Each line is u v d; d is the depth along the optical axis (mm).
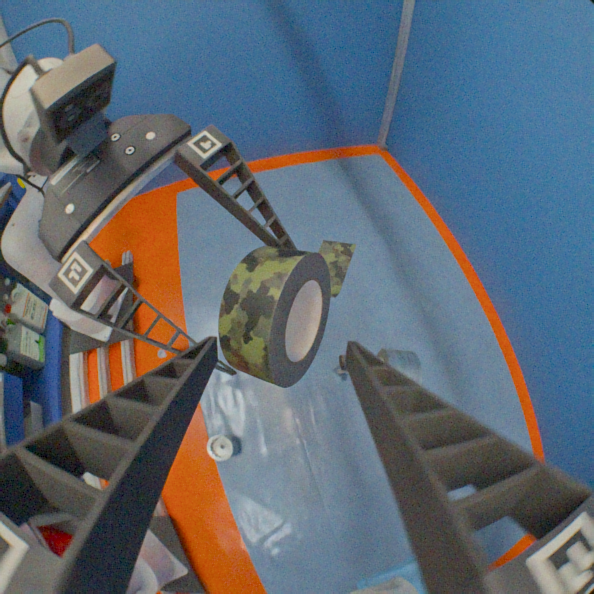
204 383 97
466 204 497
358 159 700
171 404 64
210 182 168
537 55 151
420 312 489
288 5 313
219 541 305
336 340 468
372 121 656
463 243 548
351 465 372
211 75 432
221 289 514
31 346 921
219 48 377
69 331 1271
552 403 325
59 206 115
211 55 387
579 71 97
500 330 468
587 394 236
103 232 597
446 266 537
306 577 271
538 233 326
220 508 336
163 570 218
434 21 292
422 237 572
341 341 467
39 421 828
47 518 451
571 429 262
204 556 286
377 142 728
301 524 325
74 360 444
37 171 117
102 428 56
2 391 553
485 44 230
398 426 59
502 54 214
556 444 295
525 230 356
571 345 283
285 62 449
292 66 462
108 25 221
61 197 115
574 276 264
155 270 537
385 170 680
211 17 302
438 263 541
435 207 611
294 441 392
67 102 65
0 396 533
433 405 70
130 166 137
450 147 474
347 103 588
